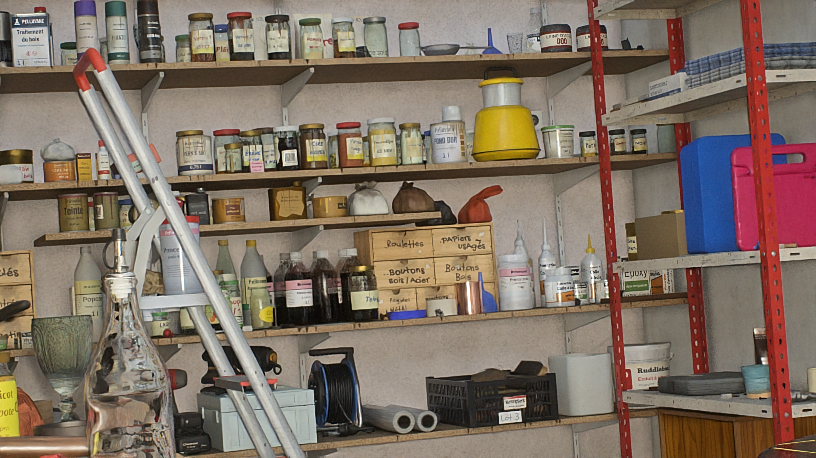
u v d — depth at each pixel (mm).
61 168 4709
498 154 5138
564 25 5247
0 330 4864
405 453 5426
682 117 5280
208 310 4999
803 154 4461
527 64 5274
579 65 5374
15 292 4884
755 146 4254
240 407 4482
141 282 4059
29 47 4744
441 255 5289
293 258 5159
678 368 5471
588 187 5674
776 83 4584
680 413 4801
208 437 4862
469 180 5544
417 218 5029
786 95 4675
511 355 5556
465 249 5317
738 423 4491
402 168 5002
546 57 5164
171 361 5210
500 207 5572
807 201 4444
